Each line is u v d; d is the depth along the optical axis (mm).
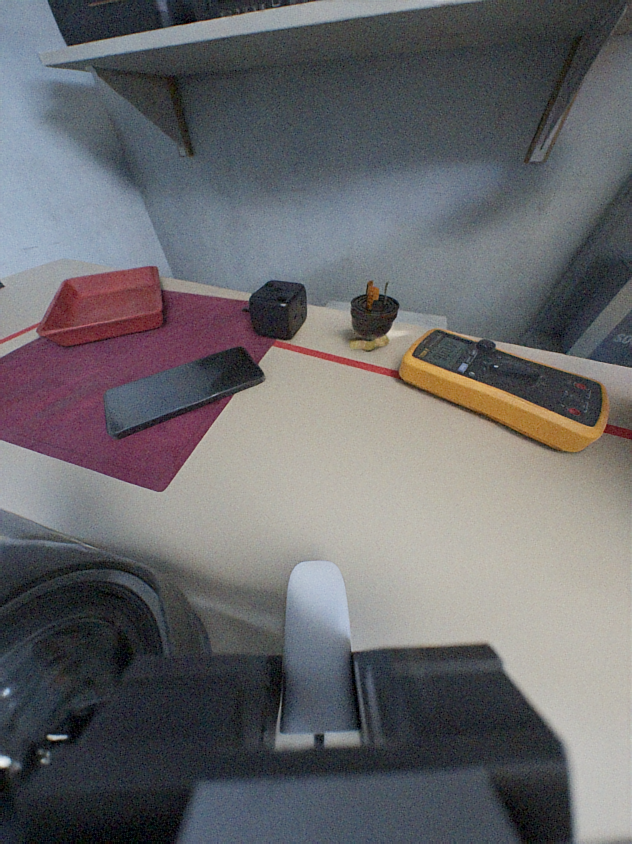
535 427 218
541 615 151
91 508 198
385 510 194
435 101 538
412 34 407
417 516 191
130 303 423
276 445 235
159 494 205
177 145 778
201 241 1001
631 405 262
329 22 355
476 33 406
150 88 661
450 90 520
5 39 609
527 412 215
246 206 842
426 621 150
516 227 620
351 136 627
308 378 297
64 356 332
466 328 826
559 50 444
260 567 170
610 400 267
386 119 584
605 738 120
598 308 568
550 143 501
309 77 587
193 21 483
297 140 674
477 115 528
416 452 228
